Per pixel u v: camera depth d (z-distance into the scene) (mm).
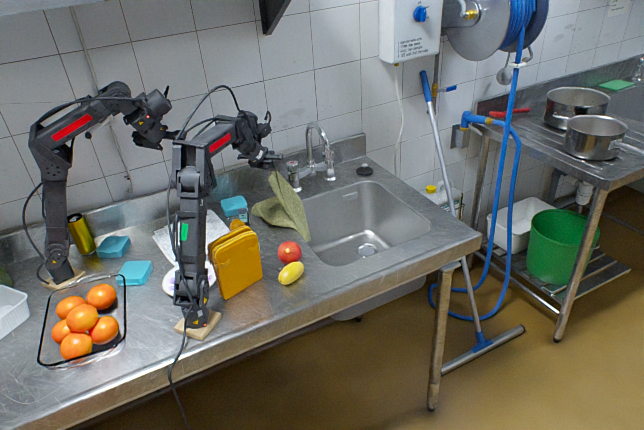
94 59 1383
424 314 2413
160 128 1305
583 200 2509
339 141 1878
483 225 2656
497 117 2116
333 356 2230
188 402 2074
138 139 1356
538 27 1686
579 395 1969
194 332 1181
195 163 1132
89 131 1377
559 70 2338
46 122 1403
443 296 1583
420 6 1680
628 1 2328
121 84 1204
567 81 2344
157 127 1292
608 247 2754
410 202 1647
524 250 2411
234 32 1531
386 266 1368
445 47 1950
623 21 2387
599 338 2208
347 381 2107
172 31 1444
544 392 1992
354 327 2373
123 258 1490
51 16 1287
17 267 1490
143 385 1111
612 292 2450
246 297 1299
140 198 1607
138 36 1408
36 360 1162
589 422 1868
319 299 1262
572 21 2219
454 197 2213
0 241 1463
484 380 2062
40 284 1410
